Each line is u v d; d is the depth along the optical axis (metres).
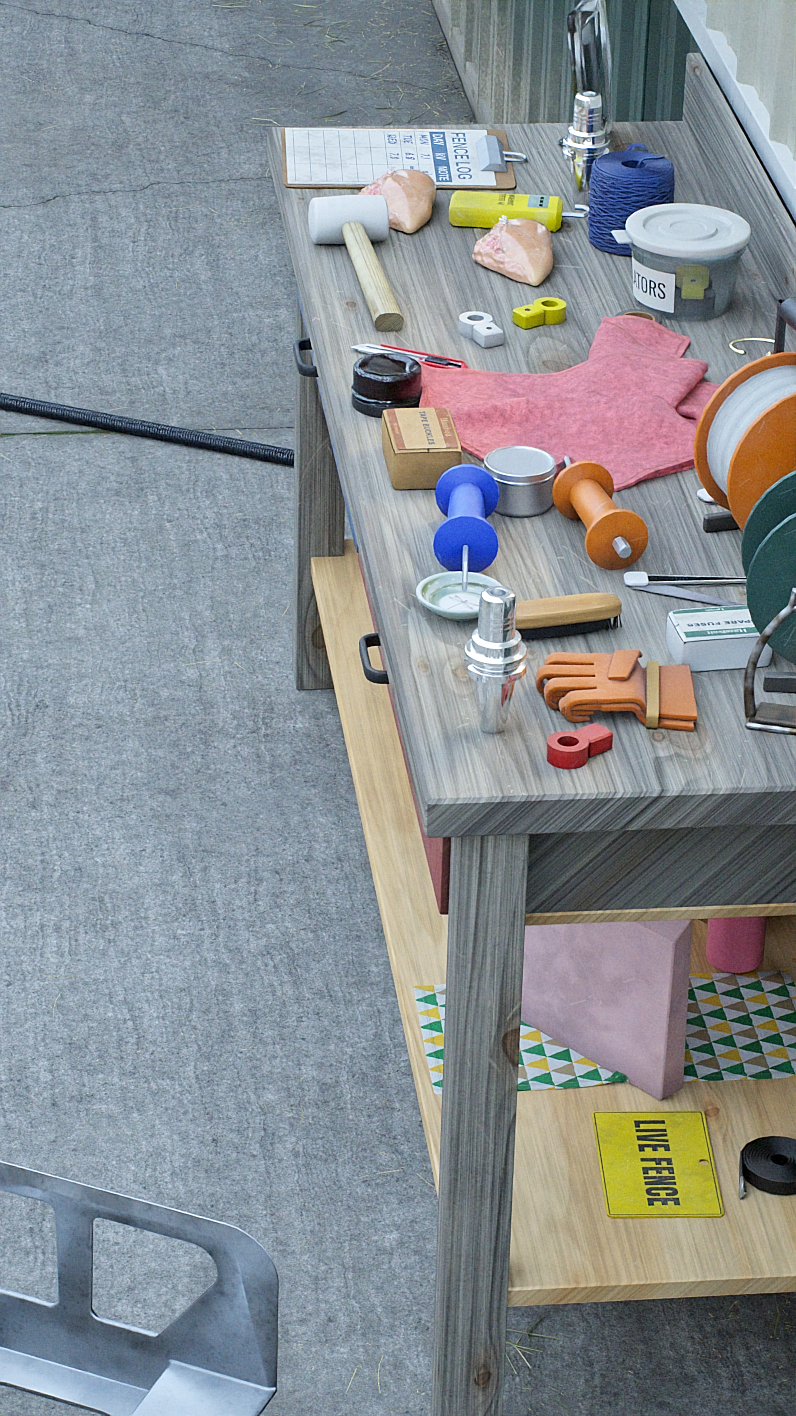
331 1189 4.502
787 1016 4.452
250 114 7.804
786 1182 4.127
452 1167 3.879
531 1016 4.411
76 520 6.093
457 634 3.931
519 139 5.251
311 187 5.059
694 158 5.203
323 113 7.823
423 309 4.703
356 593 5.398
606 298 4.751
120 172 7.487
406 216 4.924
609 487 4.167
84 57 8.084
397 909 4.642
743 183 4.929
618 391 4.448
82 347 6.713
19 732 5.468
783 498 3.849
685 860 3.811
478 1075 3.826
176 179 7.462
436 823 3.637
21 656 5.675
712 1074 4.340
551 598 3.933
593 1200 4.121
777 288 4.741
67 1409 4.135
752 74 5.120
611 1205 4.109
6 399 6.449
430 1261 4.384
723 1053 4.379
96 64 8.047
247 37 8.233
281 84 7.972
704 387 4.502
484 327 4.607
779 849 3.819
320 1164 4.546
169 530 6.070
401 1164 4.551
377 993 4.882
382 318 4.627
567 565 4.081
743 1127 4.251
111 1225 4.429
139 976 4.903
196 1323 3.735
